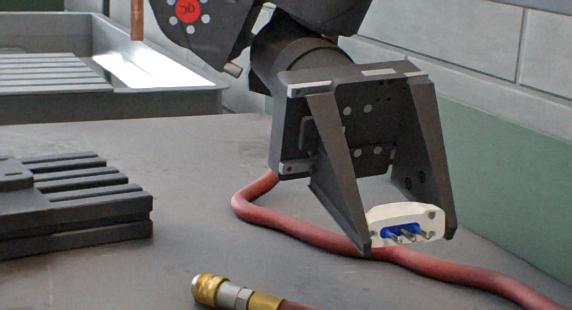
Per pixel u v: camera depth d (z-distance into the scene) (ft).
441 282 2.402
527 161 2.544
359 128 1.868
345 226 1.773
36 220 2.394
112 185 2.699
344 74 1.850
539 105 2.747
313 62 1.944
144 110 4.348
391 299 2.278
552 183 2.455
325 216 2.866
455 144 2.859
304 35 2.048
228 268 2.412
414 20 3.351
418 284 2.380
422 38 3.310
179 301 2.195
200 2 2.014
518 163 2.581
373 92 1.822
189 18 2.028
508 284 2.301
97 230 2.500
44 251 2.430
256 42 2.121
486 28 2.959
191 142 3.655
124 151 3.468
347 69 1.874
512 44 2.844
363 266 2.479
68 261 2.396
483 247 2.676
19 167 2.576
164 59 5.287
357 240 1.732
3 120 4.065
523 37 2.793
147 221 2.582
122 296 2.204
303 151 1.836
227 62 2.046
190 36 2.040
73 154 2.922
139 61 5.797
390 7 3.500
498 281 2.324
